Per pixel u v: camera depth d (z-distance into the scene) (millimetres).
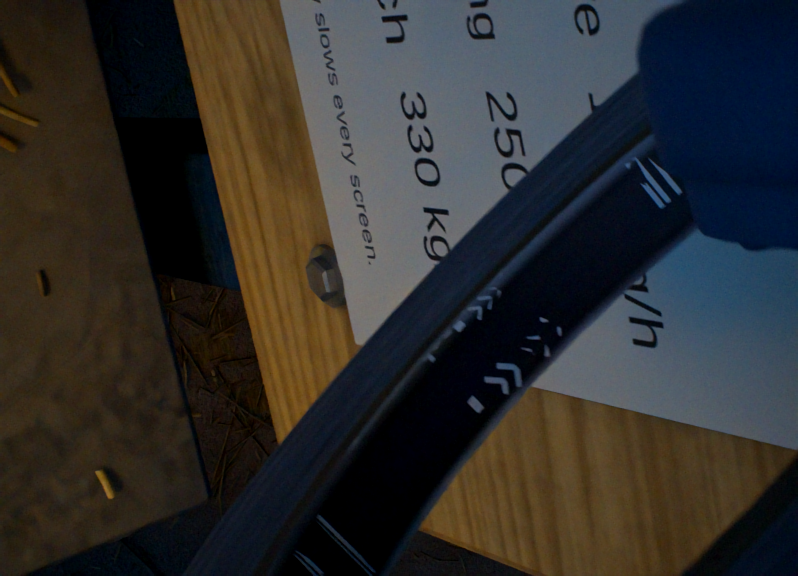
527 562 323
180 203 456
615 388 278
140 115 1344
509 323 154
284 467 163
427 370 153
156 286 432
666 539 282
